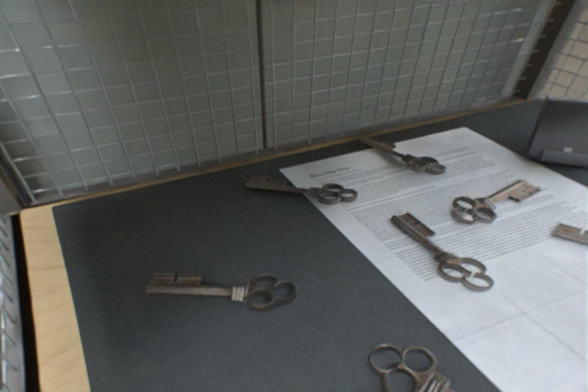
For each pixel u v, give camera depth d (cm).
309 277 43.0
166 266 44.2
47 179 56.8
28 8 44.2
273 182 55.4
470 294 41.6
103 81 51.4
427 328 38.5
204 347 36.7
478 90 74.9
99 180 59.9
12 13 44.0
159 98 55.5
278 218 50.5
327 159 61.2
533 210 52.1
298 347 36.8
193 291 40.5
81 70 49.7
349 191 53.6
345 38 61.1
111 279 42.8
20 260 46.2
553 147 59.1
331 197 53.8
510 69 75.0
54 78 49.2
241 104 57.5
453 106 80.2
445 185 56.2
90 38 48.0
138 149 59.1
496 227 49.5
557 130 58.8
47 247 47.8
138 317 39.2
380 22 61.8
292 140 64.9
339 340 37.3
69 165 56.7
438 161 58.9
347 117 71.1
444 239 47.7
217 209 51.8
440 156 62.0
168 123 58.4
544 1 72.3
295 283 42.4
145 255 45.4
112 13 47.3
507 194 53.4
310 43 59.3
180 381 34.4
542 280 43.2
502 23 71.6
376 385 34.2
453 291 41.8
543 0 72.0
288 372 35.0
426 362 35.9
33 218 51.7
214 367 35.3
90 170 58.3
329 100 62.7
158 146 60.1
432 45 68.5
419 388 32.9
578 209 52.3
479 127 69.3
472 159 61.4
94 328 38.3
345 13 58.6
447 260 43.3
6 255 46.8
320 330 38.1
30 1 43.9
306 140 67.5
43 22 42.5
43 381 35.6
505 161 61.0
